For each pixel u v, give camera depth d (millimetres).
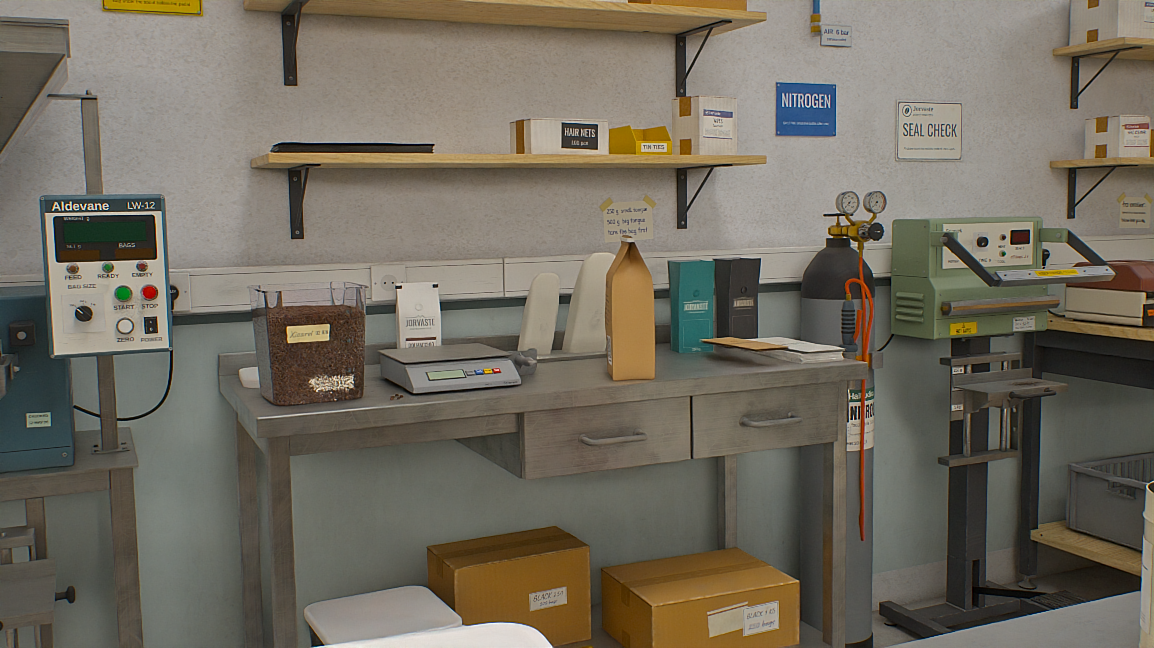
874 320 3058
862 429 2813
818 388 2563
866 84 3261
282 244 2604
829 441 2589
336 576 2726
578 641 2730
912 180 3362
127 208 1904
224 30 2510
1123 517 3387
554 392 2256
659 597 2576
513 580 2634
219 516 2597
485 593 2604
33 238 2386
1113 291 3237
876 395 3375
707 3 2739
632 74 2943
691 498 3132
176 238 2506
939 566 3540
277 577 2101
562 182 2886
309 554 2693
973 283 3122
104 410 2182
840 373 2552
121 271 1909
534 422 2272
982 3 3416
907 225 3143
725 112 2800
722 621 2598
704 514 3154
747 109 3099
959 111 3409
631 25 2823
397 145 2515
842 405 2620
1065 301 3397
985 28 3430
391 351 2422
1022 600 3347
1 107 1926
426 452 2794
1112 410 3806
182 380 2537
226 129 2530
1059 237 3158
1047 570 3742
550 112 2855
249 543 2555
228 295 2520
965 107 3424
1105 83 3661
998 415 3590
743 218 3124
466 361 2316
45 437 2037
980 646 921
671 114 3001
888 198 3330
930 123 3366
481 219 2803
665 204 3017
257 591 2572
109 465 2063
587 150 2645
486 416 2254
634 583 2673
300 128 2598
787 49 3137
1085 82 3624
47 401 2033
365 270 2645
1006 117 3496
